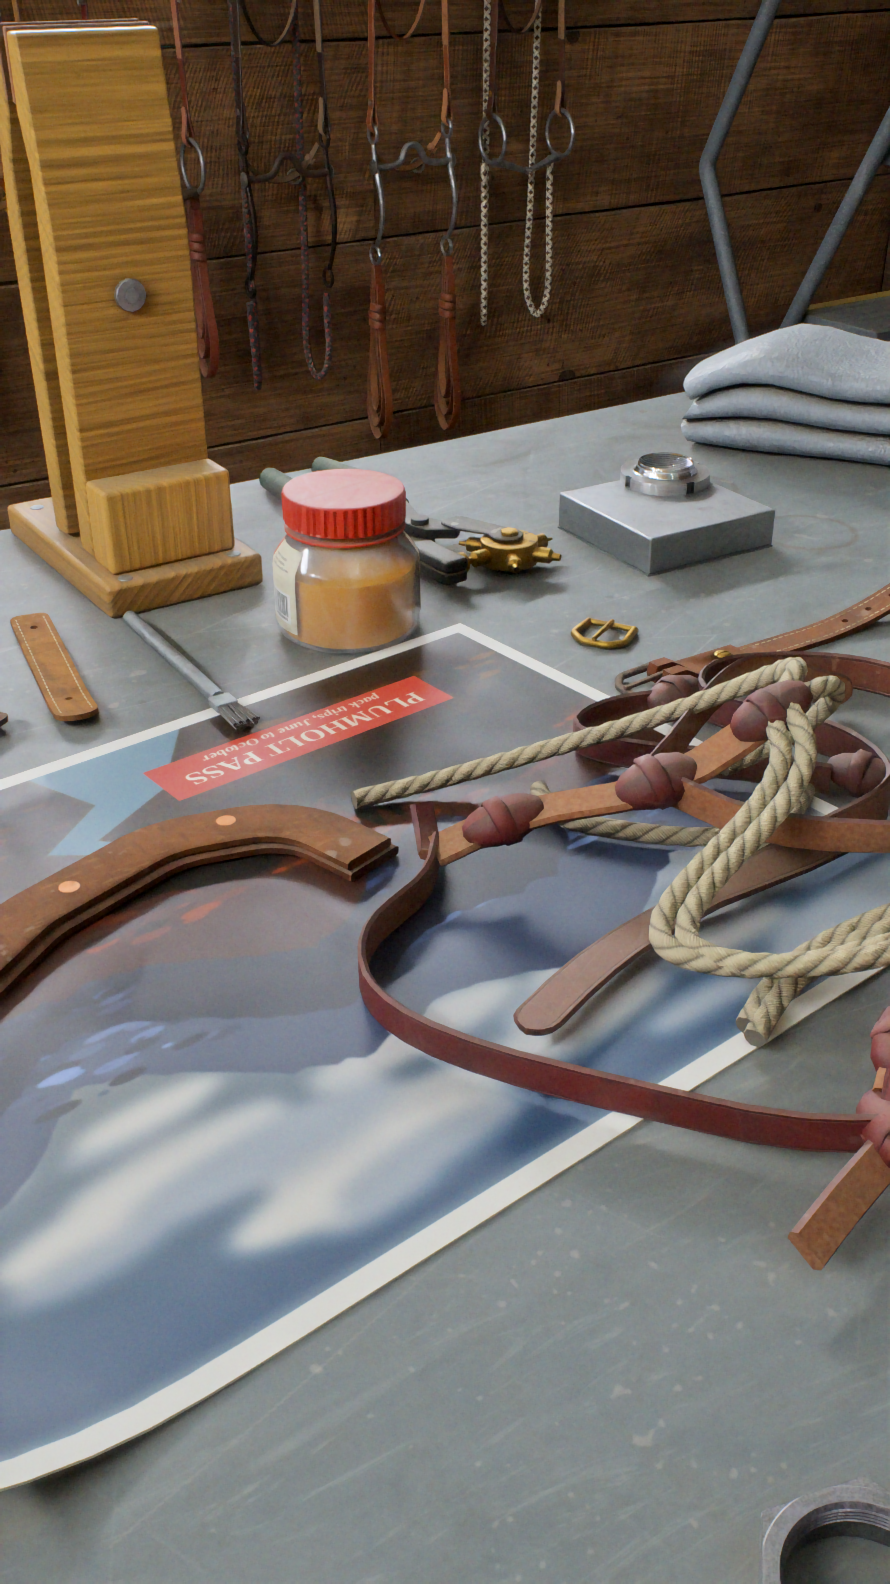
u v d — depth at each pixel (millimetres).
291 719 764
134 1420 406
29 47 775
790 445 1121
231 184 2231
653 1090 497
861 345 1130
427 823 651
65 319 829
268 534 994
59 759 730
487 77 2345
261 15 2154
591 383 2767
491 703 779
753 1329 437
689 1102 495
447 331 2444
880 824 588
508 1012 560
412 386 2553
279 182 2206
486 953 592
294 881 636
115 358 854
